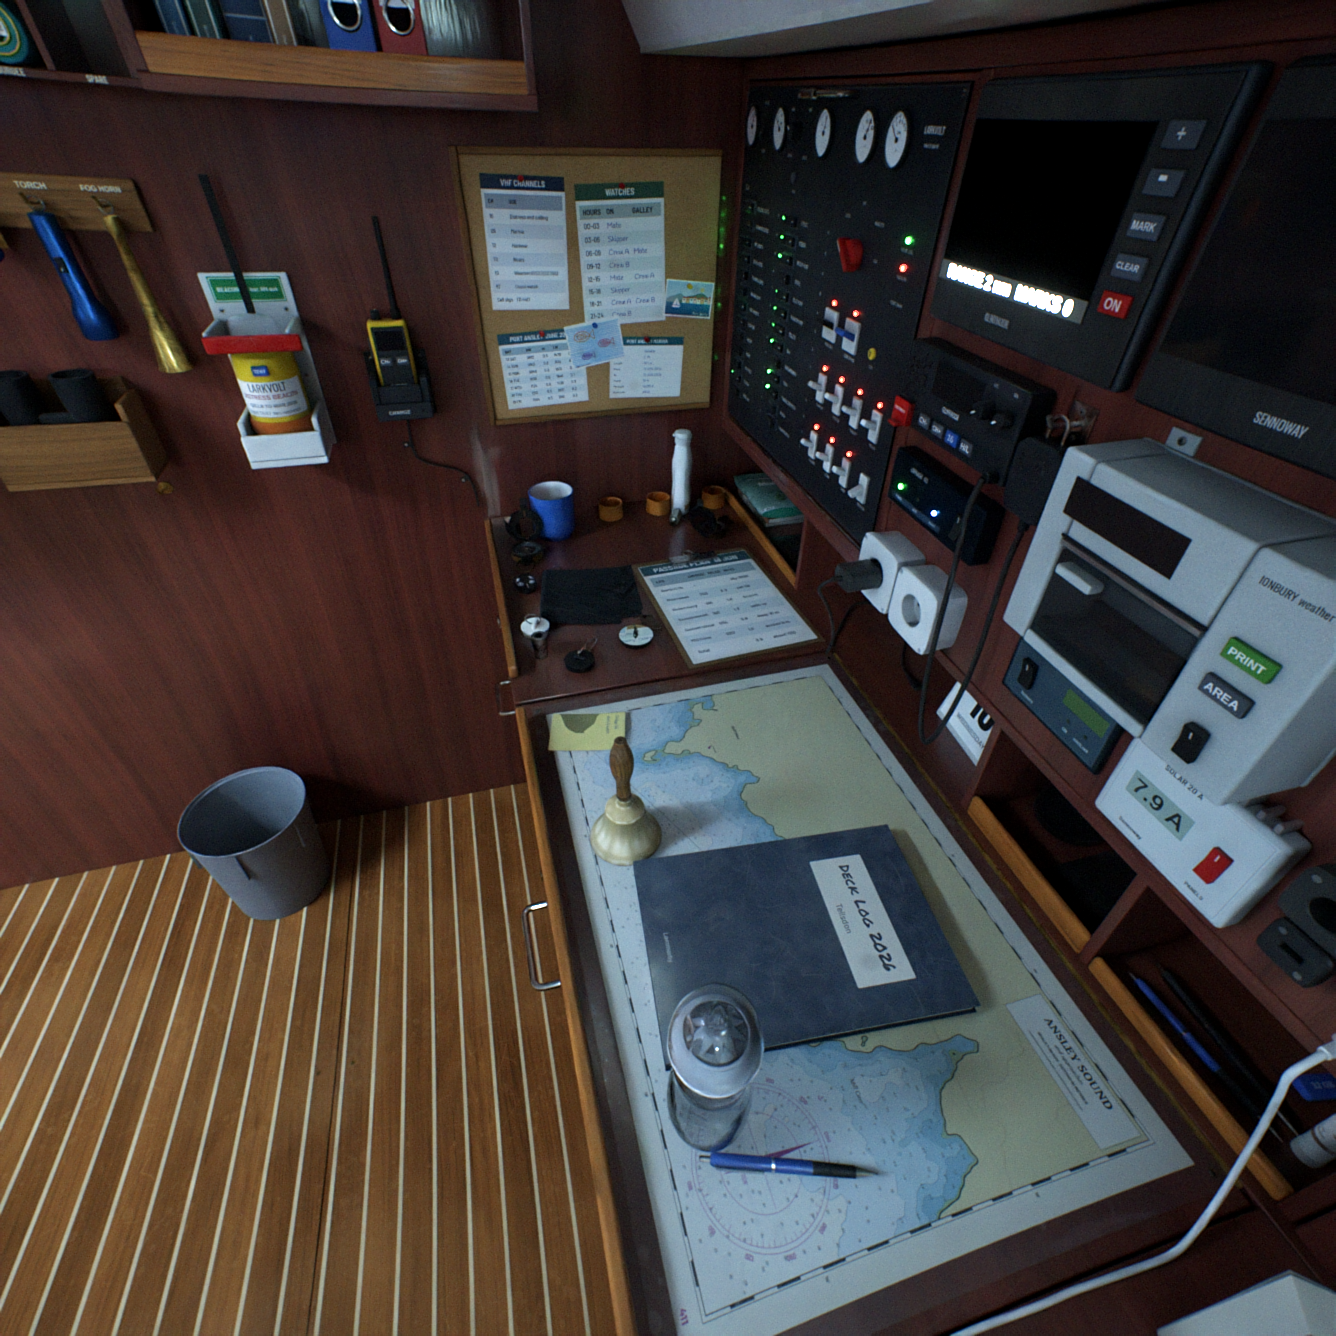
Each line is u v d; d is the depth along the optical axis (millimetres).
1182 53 483
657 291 1242
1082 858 787
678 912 718
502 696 1704
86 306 1011
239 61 761
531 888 1650
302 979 1469
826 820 837
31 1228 1165
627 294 1231
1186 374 486
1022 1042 642
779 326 1096
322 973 1480
